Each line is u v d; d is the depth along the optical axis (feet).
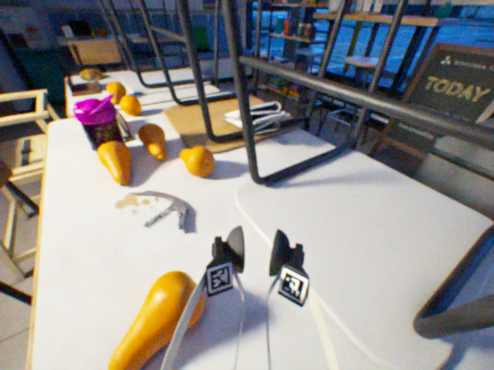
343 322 0.880
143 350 0.739
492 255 1.142
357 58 5.985
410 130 5.676
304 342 0.857
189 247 1.178
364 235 1.222
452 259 1.117
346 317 0.895
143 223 1.298
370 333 0.852
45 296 0.965
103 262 1.098
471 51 4.627
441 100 5.116
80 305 0.940
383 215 1.345
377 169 1.731
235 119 2.054
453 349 0.827
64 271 1.056
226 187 1.574
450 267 1.082
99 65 8.153
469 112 4.757
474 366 0.812
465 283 0.962
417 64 5.982
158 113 2.597
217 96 2.822
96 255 1.127
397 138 5.937
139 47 10.415
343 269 1.059
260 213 1.332
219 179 1.644
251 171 1.384
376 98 0.554
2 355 2.715
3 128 7.437
